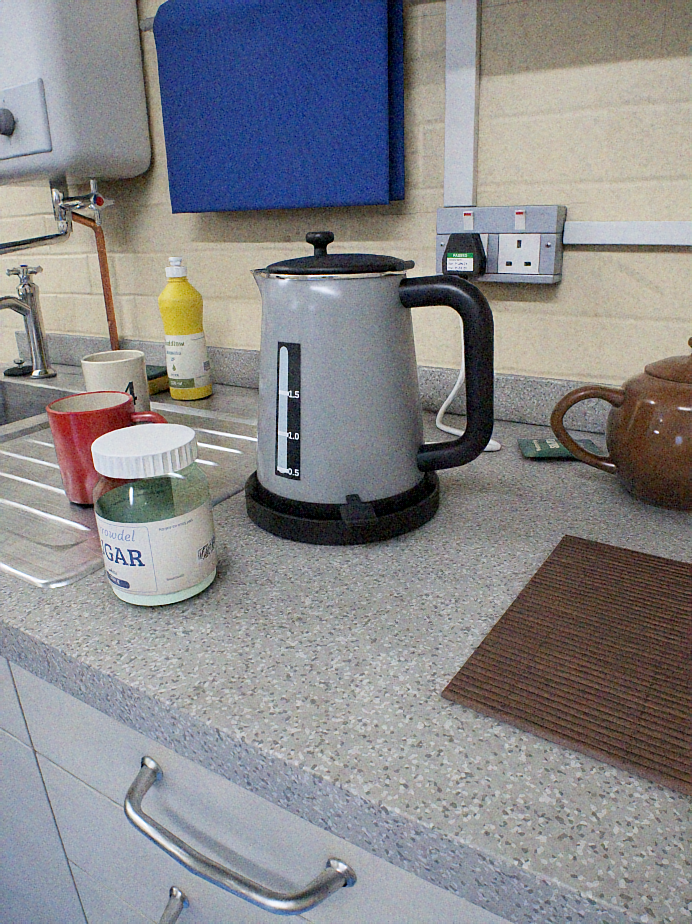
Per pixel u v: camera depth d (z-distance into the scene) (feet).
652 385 1.795
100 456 1.353
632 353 2.424
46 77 2.721
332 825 1.023
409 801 0.946
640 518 1.813
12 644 1.436
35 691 1.693
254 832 1.345
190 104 2.807
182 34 2.708
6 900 2.582
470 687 1.163
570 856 0.849
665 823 0.888
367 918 1.236
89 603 1.482
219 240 3.270
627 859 0.839
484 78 2.377
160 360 3.682
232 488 2.075
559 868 0.833
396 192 2.579
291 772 1.033
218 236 3.265
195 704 1.157
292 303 1.610
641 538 1.700
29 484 2.229
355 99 2.419
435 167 2.584
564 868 0.832
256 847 1.362
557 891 0.818
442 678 1.206
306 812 1.049
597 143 2.254
